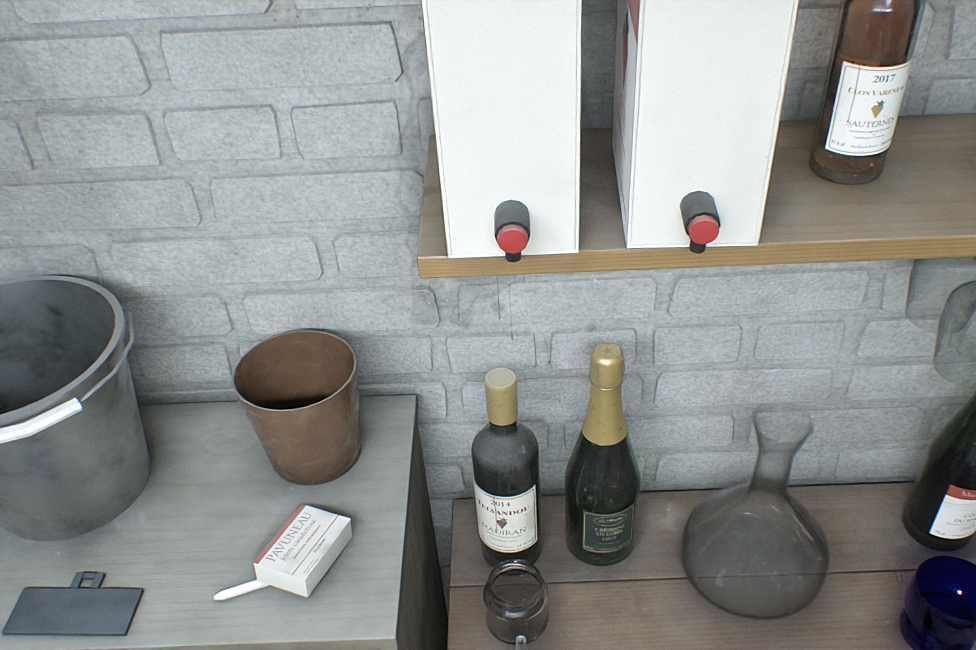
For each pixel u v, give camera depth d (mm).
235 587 889
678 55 620
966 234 724
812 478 1238
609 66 842
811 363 1097
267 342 983
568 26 602
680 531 1174
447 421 1152
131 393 940
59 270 983
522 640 951
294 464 966
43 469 866
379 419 1067
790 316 1048
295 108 865
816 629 1062
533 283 1007
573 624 1079
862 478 1239
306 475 980
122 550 938
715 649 1048
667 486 1243
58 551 940
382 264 985
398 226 957
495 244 716
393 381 1104
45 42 817
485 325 1049
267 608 880
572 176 677
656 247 725
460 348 1068
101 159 894
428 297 1015
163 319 1029
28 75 838
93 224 946
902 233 728
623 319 1046
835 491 1214
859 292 1022
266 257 976
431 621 1189
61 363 1011
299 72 840
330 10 806
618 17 759
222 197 927
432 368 1091
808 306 1034
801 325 1054
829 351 1081
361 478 1000
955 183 781
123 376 909
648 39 613
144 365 1075
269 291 1011
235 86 847
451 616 1093
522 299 1022
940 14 819
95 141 881
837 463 1215
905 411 1149
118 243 962
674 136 660
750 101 641
